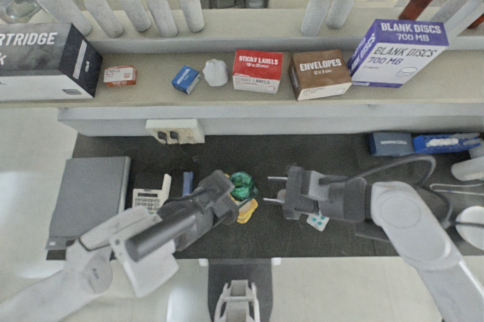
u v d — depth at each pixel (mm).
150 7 472
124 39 498
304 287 1495
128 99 494
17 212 1661
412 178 860
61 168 1770
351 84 499
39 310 267
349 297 1476
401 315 1442
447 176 862
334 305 1461
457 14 453
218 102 496
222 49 526
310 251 778
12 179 1743
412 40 379
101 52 531
